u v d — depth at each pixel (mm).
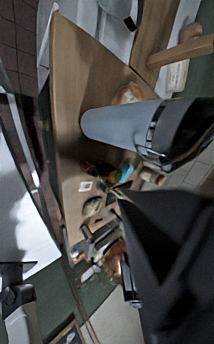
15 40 473
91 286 1362
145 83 300
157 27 236
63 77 166
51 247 397
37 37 476
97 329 962
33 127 777
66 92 182
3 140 160
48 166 800
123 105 129
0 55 471
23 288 244
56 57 145
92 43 164
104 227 712
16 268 289
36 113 746
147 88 316
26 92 645
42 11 332
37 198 1099
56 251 437
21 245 288
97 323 1011
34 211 266
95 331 944
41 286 1258
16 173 197
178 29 300
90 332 931
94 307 1151
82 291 1292
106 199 488
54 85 165
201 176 465
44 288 1245
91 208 385
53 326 926
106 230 691
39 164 948
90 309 1127
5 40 448
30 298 243
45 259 409
